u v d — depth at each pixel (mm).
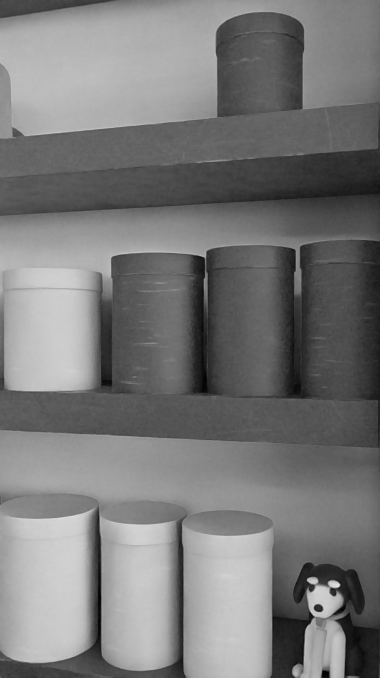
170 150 1042
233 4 1329
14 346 1130
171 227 1368
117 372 1094
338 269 974
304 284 1021
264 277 1017
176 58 1363
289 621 1285
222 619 1026
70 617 1138
